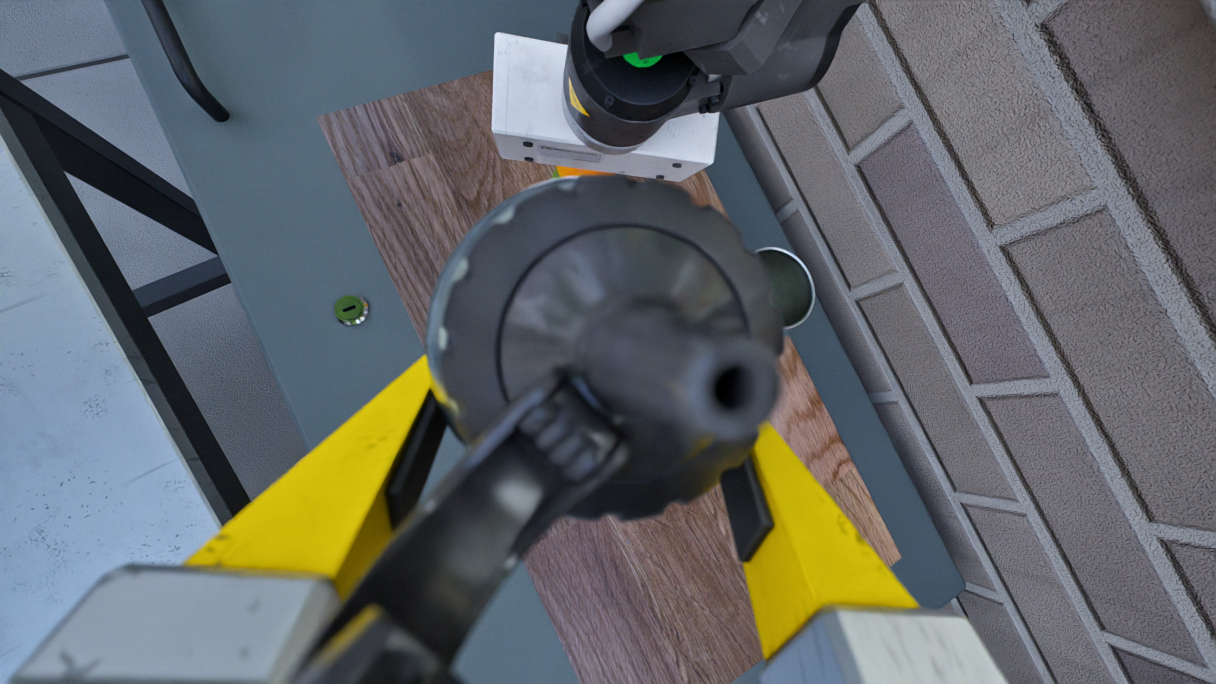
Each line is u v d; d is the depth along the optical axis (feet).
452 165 1.247
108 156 1.312
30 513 0.875
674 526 1.223
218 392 2.537
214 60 1.164
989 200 0.958
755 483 0.261
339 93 1.218
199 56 1.158
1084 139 0.789
